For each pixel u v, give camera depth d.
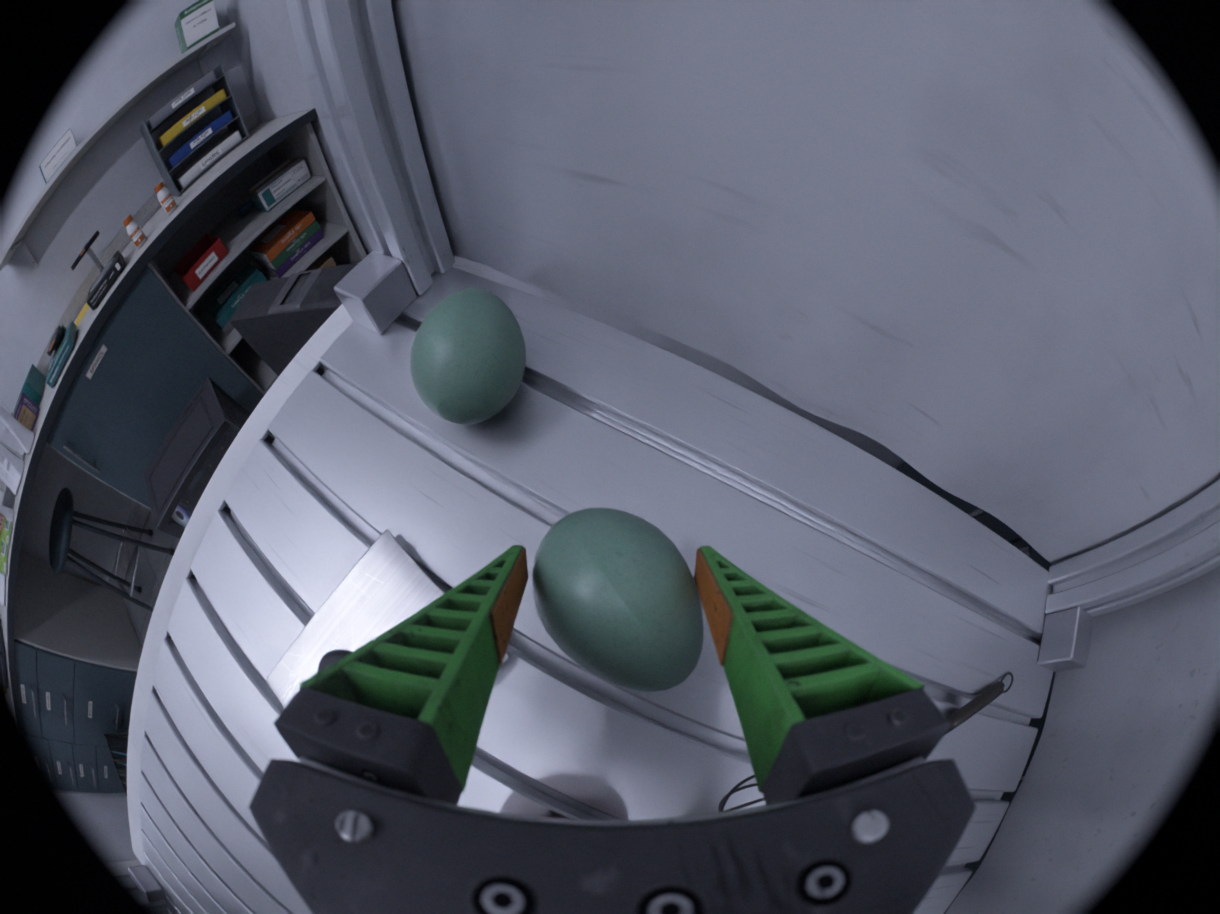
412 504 0.192
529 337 0.238
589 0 0.084
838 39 0.068
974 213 0.087
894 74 0.067
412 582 0.168
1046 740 0.113
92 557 0.577
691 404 0.222
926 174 0.089
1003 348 0.121
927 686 0.164
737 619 0.097
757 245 0.160
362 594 0.163
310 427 0.207
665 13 0.083
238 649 0.151
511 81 0.129
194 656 0.133
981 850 0.086
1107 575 0.113
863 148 0.098
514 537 0.188
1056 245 0.072
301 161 0.816
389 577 0.168
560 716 0.153
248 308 0.795
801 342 0.188
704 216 0.160
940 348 0.144
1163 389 0.054
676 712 0.156
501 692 0.156
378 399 0.218
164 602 0.145
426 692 0.067
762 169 0.128
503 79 0.129
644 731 0.151
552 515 0.205
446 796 0.054
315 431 0.206
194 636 0.139
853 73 0.076
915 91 0.068
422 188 0.199
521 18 0.097
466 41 0.113
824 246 0.141
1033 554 0.304
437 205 0.219
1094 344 0.079
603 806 0.134
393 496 0.193
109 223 0.358
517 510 0.193
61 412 0.267
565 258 0.221
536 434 0.211
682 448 0.216
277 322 0.809
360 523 0.197
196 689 0.126
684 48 0.095
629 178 0.157
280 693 0.133
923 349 0.150
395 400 0.217
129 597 0.611
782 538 0.192
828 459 0.212
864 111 0.086
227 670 0.136
